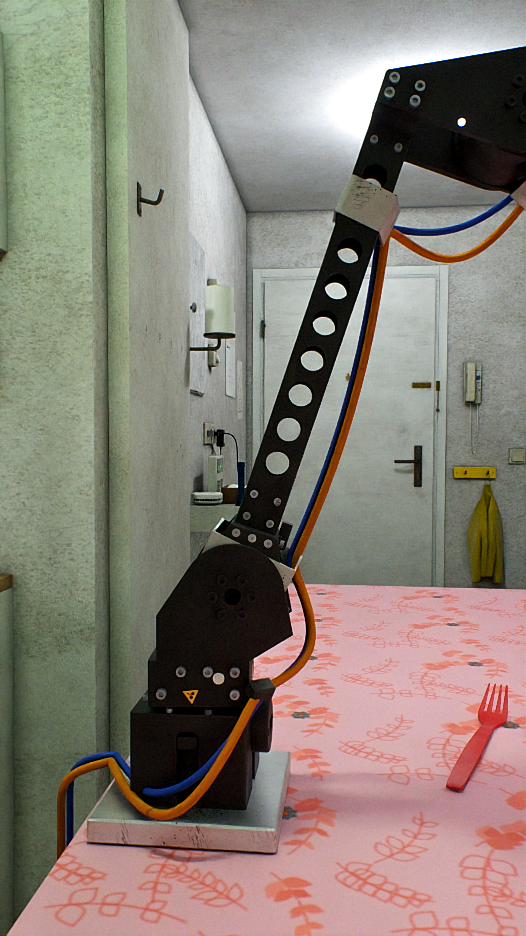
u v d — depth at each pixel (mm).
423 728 750
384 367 4178
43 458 1648
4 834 1645
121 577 1747
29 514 1657
